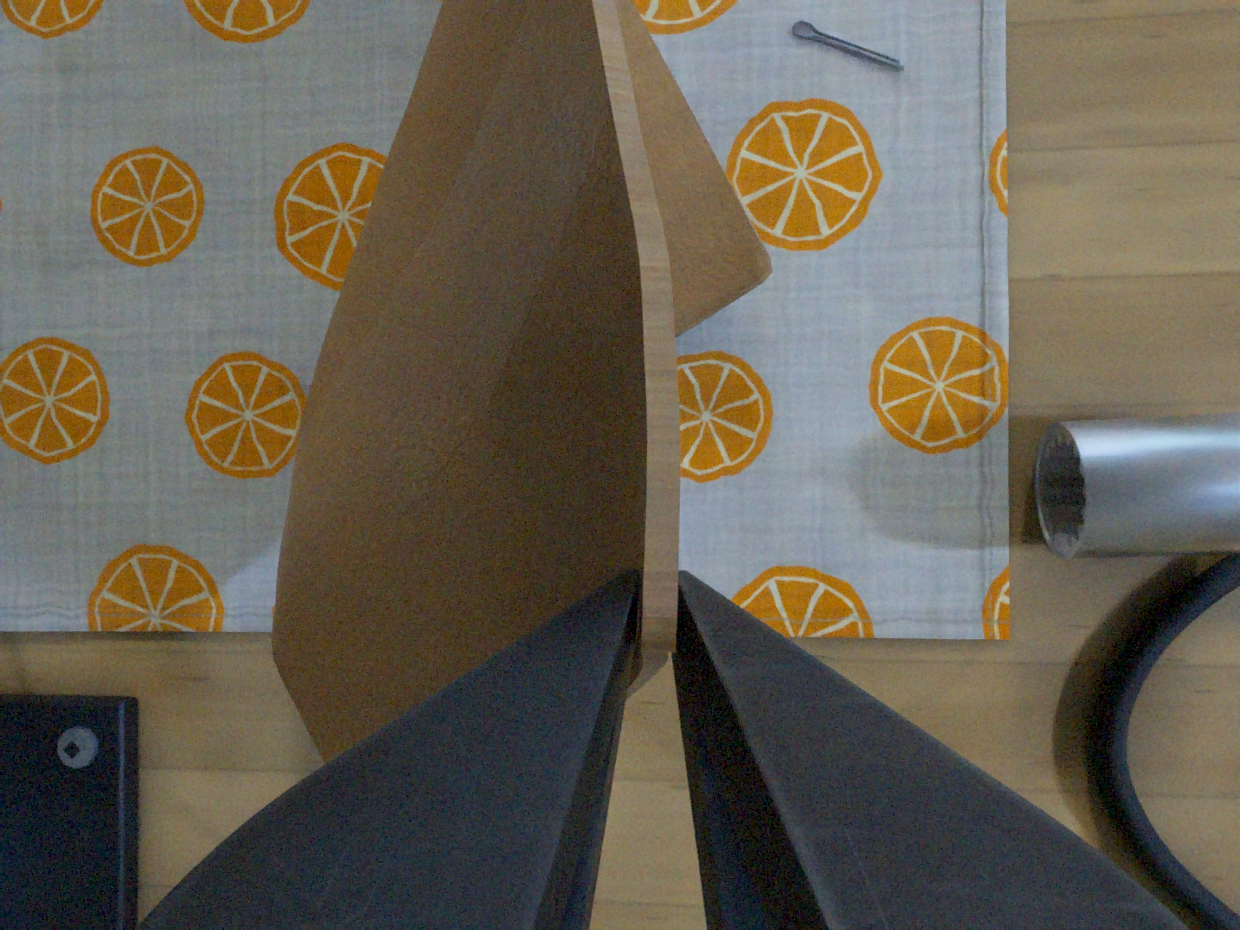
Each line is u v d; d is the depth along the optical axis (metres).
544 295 0.148
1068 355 0.280
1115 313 0.279
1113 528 0.243
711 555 0.289
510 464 0.176
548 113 0.145
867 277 0.285
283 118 0.304
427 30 0.299
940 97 0.283
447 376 0.197
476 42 0.185
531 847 0.053
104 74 0.311
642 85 0.285
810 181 0.286
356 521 0.236
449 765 0.061
